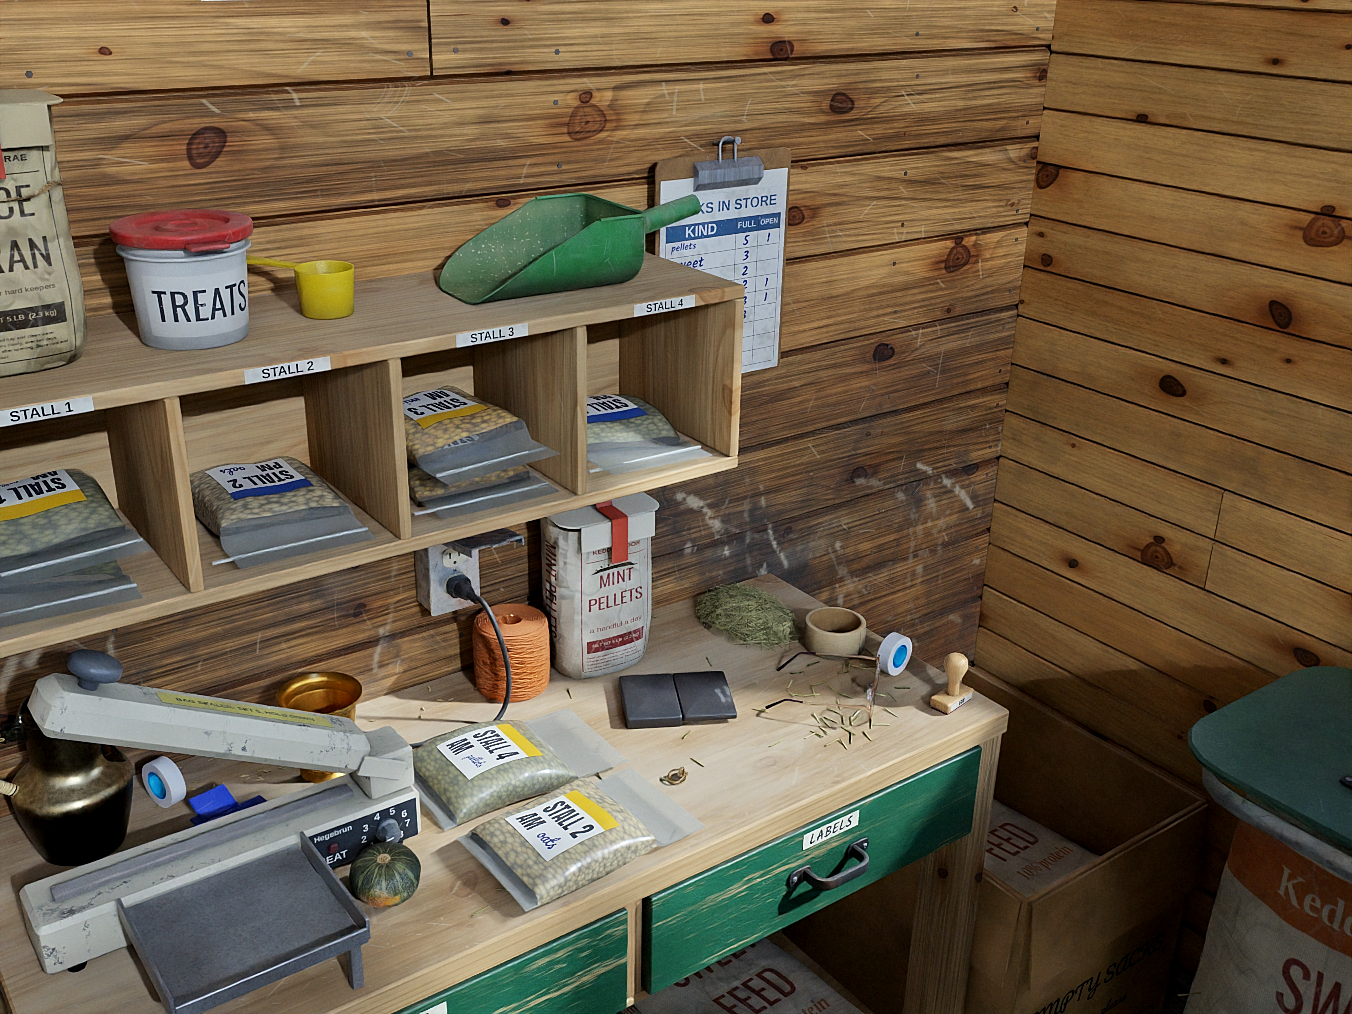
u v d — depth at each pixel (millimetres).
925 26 1971
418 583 1763
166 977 1235
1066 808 2398
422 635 1808
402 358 1638
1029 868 2250
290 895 1342
